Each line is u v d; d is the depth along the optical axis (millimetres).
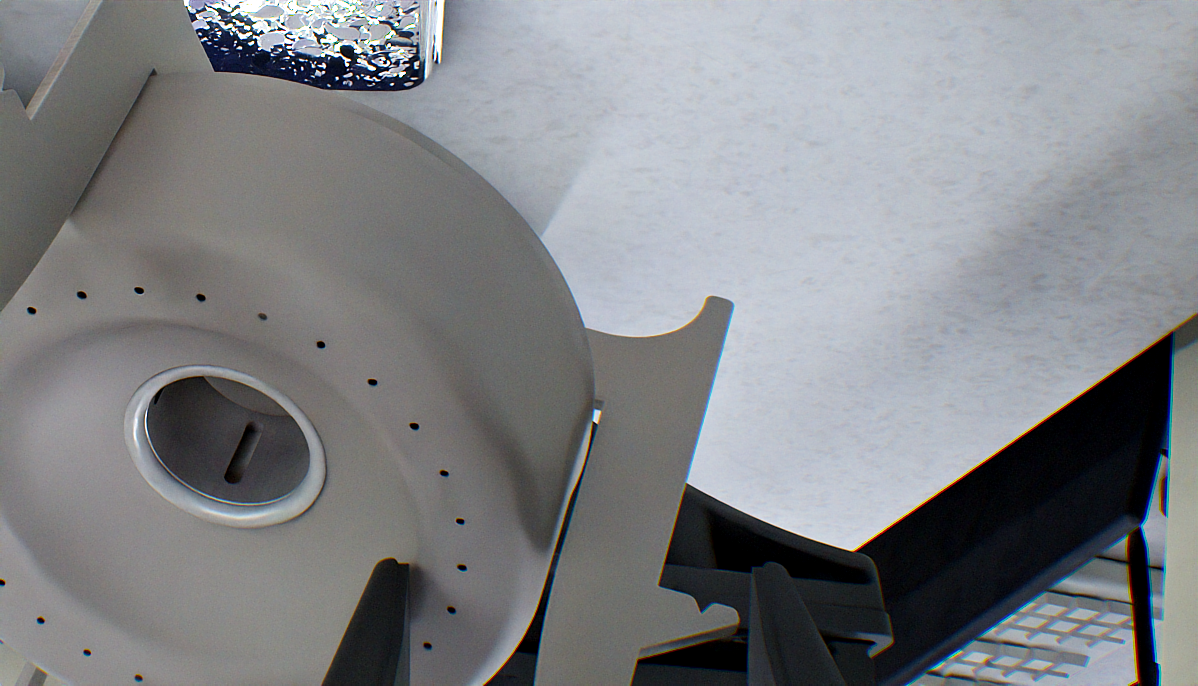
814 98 658
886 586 1014
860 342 762
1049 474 912
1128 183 680
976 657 1551
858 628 523
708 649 524
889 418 801
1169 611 724
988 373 772
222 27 634
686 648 522
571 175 698
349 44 635
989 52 635
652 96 663
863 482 840
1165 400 856
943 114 660
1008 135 665
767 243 719
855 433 811
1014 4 618
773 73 651
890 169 683
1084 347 755
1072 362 763
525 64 656
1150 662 1380
